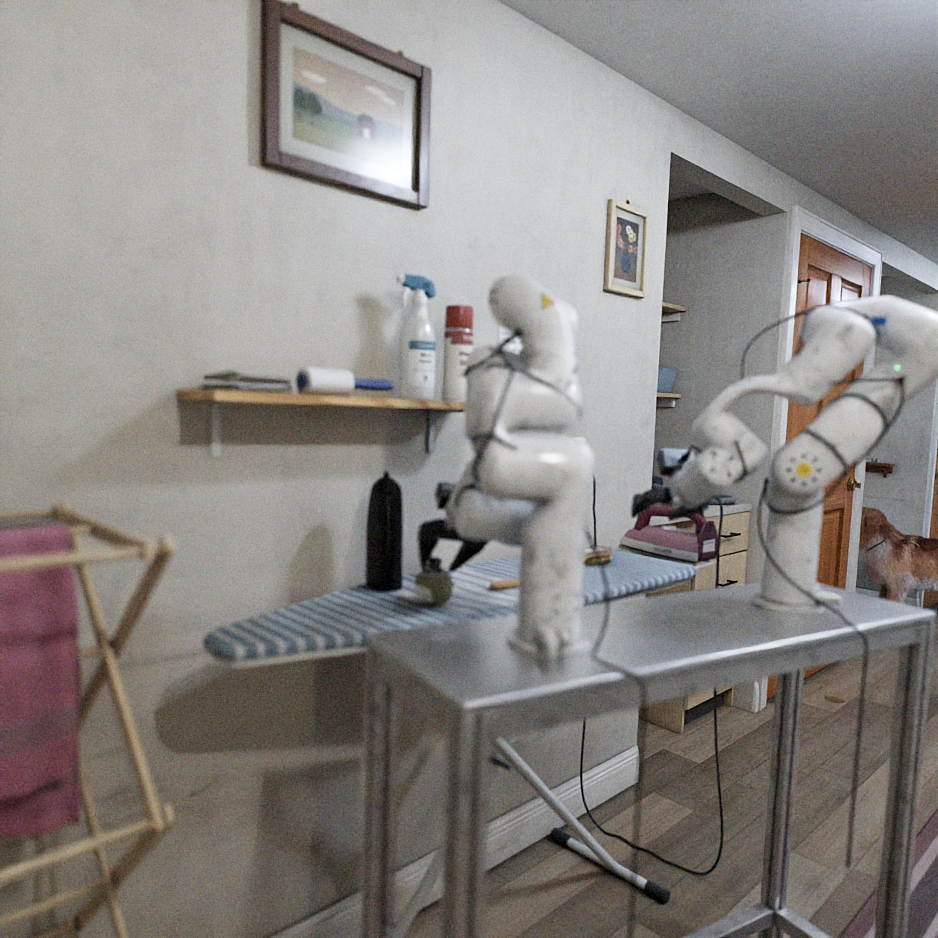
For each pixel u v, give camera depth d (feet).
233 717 4.724
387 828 3.710
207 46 4.235
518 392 3.503
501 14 5.820
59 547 3.197
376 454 5.339
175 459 4.315
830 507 11.746
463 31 5.562
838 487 11.916
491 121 5.846
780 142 8.512
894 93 7.149
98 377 3.983
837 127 8.020
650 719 9.833
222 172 4.361
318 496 5.026
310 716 5.138
